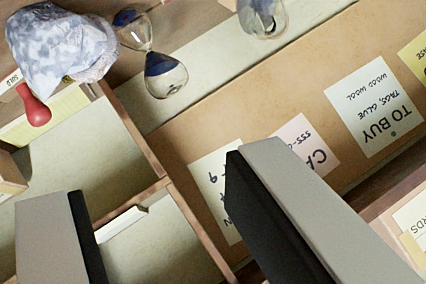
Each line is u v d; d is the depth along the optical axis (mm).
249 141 787
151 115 800
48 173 774
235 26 834
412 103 814
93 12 528
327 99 806
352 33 830
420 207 627
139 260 759
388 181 646
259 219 61
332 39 825
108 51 458
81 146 785
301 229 54
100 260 51
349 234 54
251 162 64
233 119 792
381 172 754
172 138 781
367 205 591
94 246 53
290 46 819
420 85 820
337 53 822
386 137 801
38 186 770
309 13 846
